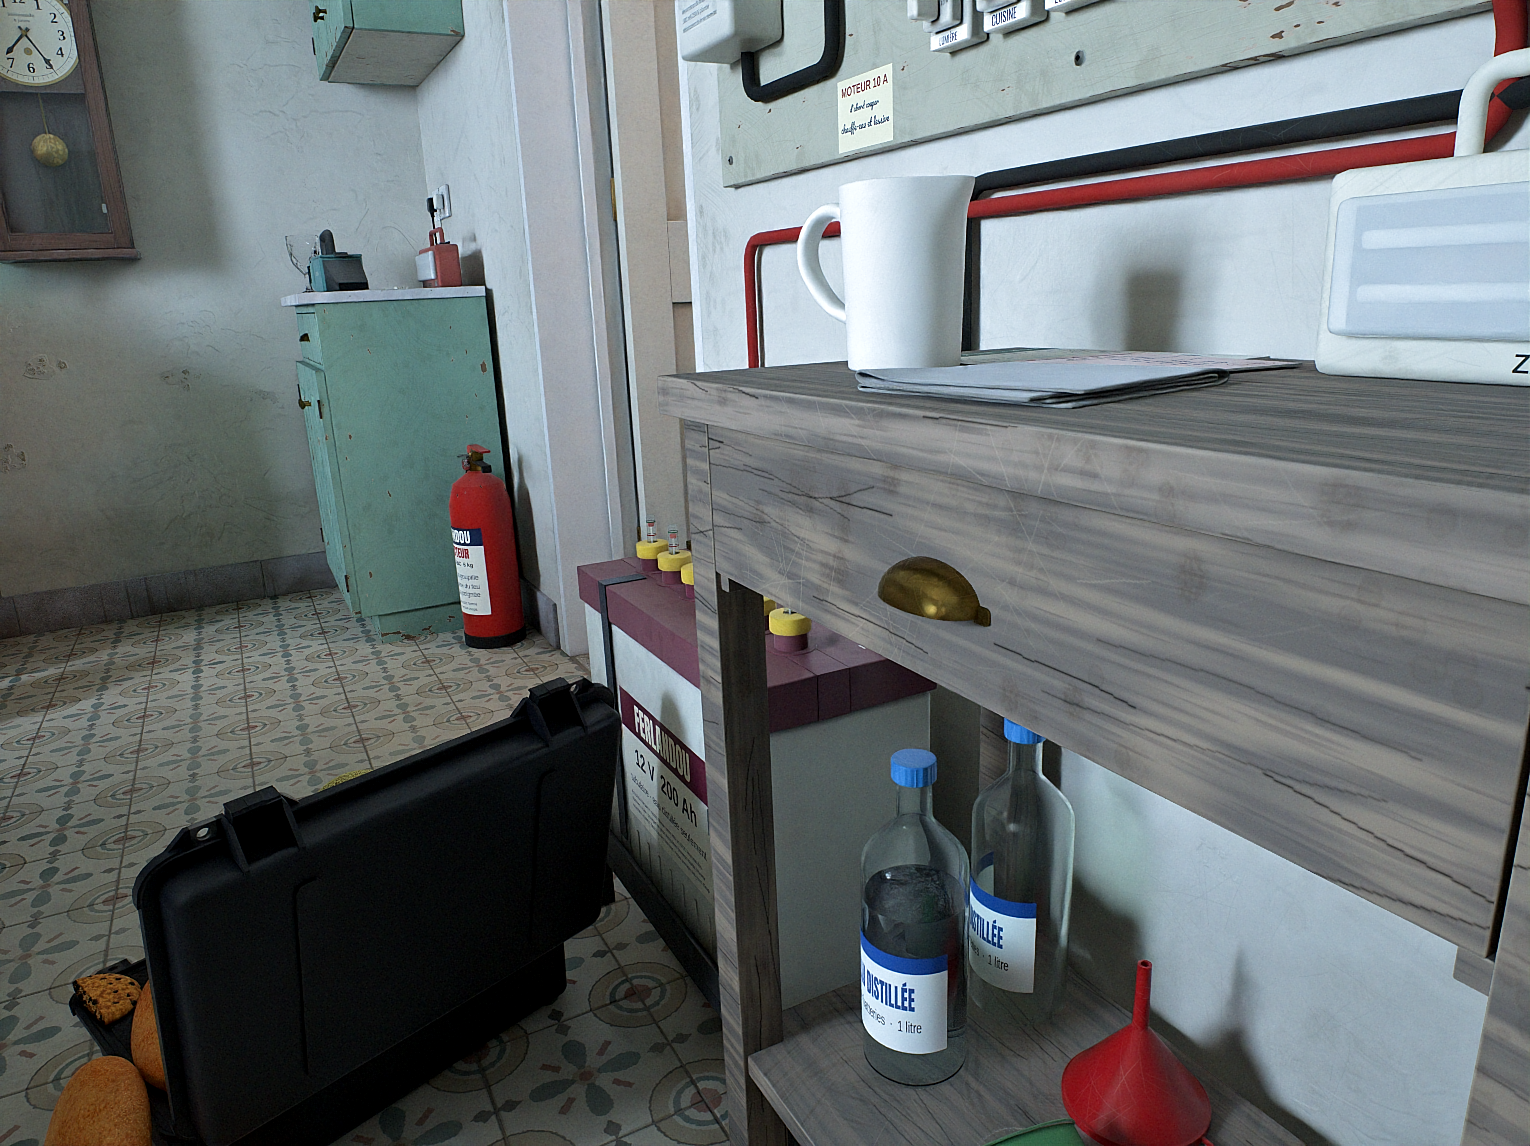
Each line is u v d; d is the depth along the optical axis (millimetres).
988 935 850
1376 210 485
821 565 588
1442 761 288
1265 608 332
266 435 2988
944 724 1108
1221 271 715
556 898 1088
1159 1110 733
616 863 1318
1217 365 592
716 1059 1140
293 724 2117
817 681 913
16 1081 1140
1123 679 393
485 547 2469
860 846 984
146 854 1623
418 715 2139
